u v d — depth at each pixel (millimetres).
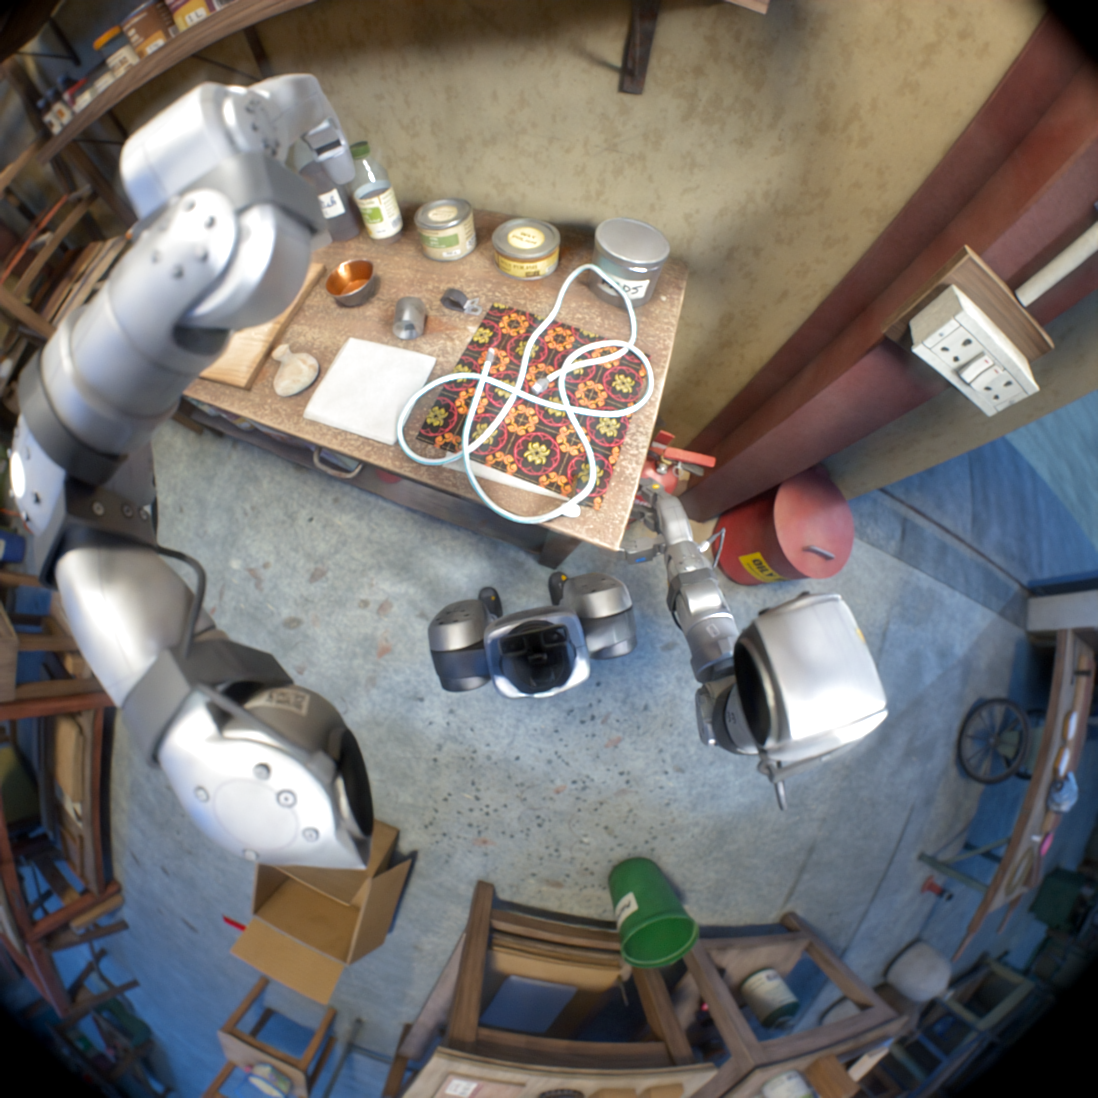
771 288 552
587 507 474
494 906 950
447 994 676
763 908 903
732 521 1137
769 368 729
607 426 497
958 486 1350
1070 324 181
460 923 924
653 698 1150
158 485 1308
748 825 1018
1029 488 1371
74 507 87
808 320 562
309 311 552
